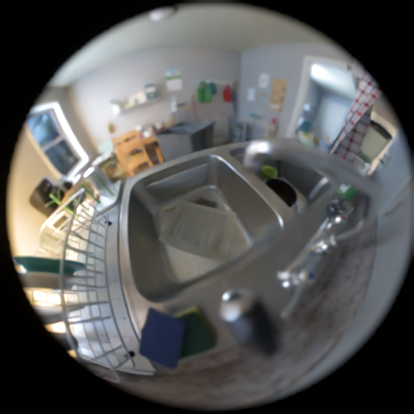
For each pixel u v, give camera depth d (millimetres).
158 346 63
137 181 333
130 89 905
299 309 107
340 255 146
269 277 153
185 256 348
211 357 72
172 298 145
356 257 90
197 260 339
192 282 281
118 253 185
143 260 223
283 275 139
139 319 106
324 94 1339
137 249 223
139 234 265
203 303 135
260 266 167
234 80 1440
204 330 90
